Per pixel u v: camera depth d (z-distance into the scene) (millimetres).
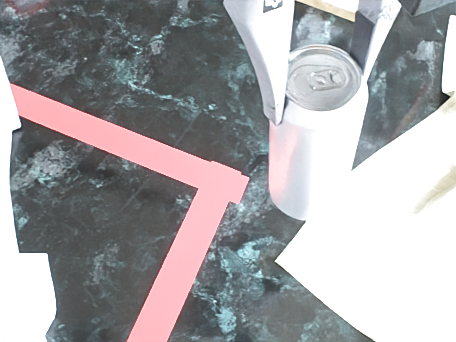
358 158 656
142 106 660
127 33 710
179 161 631
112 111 653
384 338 557
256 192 623
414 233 606
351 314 567
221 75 692
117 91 667
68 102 653
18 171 606
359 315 567
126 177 616
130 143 636
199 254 583
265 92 382
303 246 597
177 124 653
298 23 745
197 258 581
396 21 767
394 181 645
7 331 502
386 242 608
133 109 657
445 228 616
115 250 576
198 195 614
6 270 533
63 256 567
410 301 579
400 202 633
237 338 547
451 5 795
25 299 522
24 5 717
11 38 690
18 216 582
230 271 578
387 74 720
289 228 606
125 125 646
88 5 726
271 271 582
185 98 671
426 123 688
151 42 706
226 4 323
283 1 316
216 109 668
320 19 753
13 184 598
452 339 564
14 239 564
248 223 605
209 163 634
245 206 614
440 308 579
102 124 644
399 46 745
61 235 578
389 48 742
